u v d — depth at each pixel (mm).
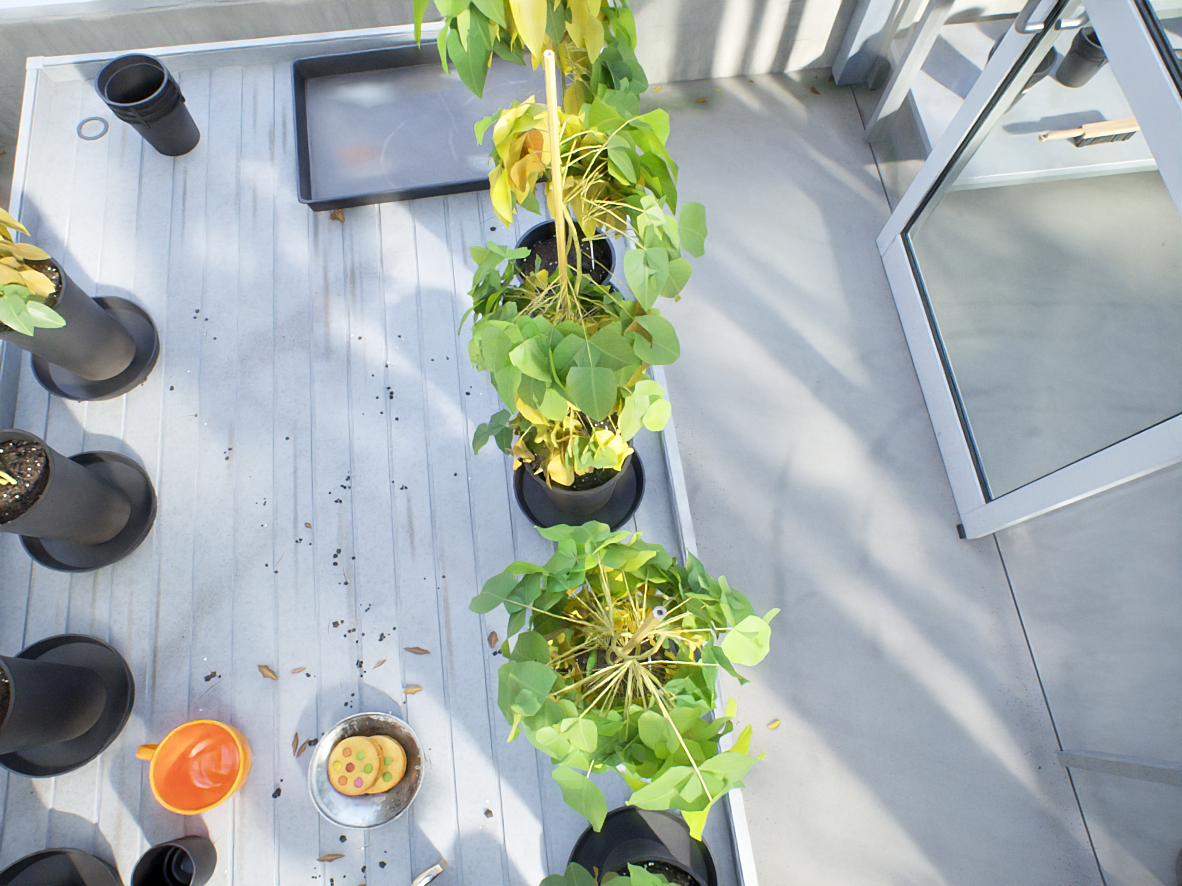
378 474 1316
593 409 635
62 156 1534
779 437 2137
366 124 1557
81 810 1143
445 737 1177
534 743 476
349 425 1348
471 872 1116
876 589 1999
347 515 1292
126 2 2042
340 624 1233
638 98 858
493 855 1124
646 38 2358
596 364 619
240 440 1336
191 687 1204
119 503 1254
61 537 1179
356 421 1348
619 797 1150
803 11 2332
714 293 2287
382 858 1122
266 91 1589
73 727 1125
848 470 2106
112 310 1415
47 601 1244
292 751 1170
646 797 430
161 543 1276
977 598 1991
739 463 2112
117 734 1151
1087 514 2066
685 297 2283
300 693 1198
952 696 1912
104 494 1211
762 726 1888
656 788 417
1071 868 1787
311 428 1346
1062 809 1827
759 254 2332
